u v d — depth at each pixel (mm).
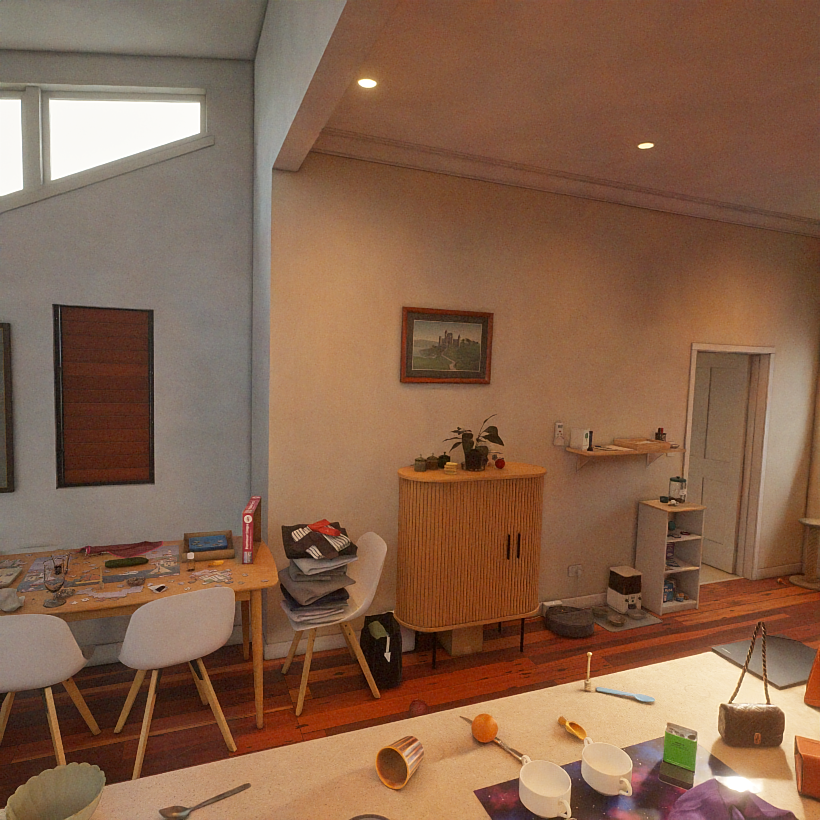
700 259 4456
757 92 2631
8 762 2497
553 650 3639
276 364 3301
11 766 2474
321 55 2016
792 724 1480
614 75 2519
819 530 4870
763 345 4803
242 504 4244
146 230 3849
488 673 3343
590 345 4129
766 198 4205
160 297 3917
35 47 3500
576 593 4277
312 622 2927
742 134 3097
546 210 3893
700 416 5409
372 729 1407
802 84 2546
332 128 3182
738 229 4580
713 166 3589
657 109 2832
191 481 4095
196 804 1154
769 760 1339
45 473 3749
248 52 3891
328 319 3393
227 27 3557
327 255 3358
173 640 2408
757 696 1604
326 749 1330
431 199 3573
